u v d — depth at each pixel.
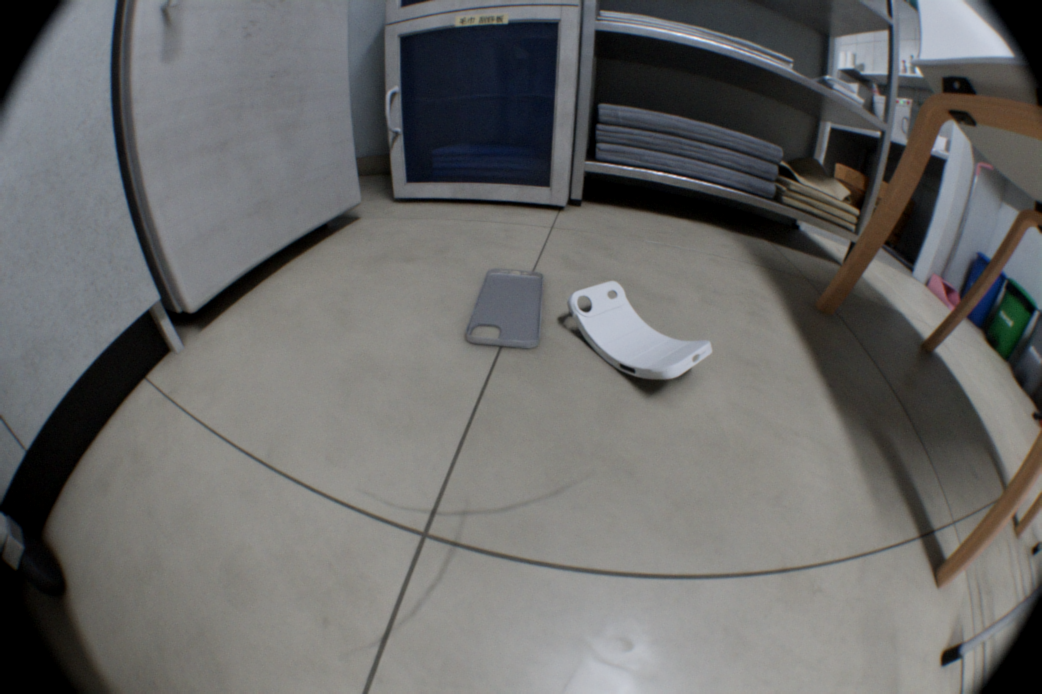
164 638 0.065
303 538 0.174
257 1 0.203
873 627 0.085
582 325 0.353
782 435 0.255
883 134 0.409
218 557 0.140
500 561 0.181
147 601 0.078
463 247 0.559
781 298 0.480
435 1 0.467
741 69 0.539
